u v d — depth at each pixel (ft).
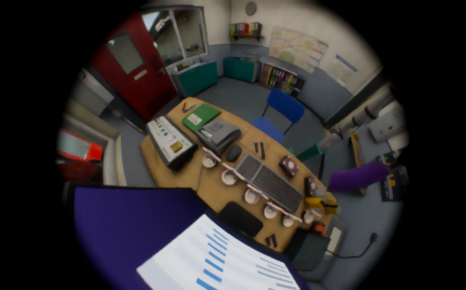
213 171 1.399
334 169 2.599
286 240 0.963
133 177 0.817
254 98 5.698
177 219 0.367
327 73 2.161
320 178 3.419
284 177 1.362
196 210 0.614
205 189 1.302
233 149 1.402
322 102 4.185
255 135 1.612
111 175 0.529
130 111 2.425
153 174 1.348
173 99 4.756
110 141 0.731
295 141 4.431
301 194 1.187
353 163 1.523
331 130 4.709
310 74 3.210
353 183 0.363
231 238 0.548
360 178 0.289
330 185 0.650
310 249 0.621
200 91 6.003
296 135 4.590
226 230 0.630
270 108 5.329
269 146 1.554
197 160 1.458
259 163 1.377
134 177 0.840
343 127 0.894
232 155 1.377
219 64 5.724
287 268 0.350
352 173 0.390
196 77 4.460
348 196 1.291
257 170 1.354
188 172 1.386
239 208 1.177
